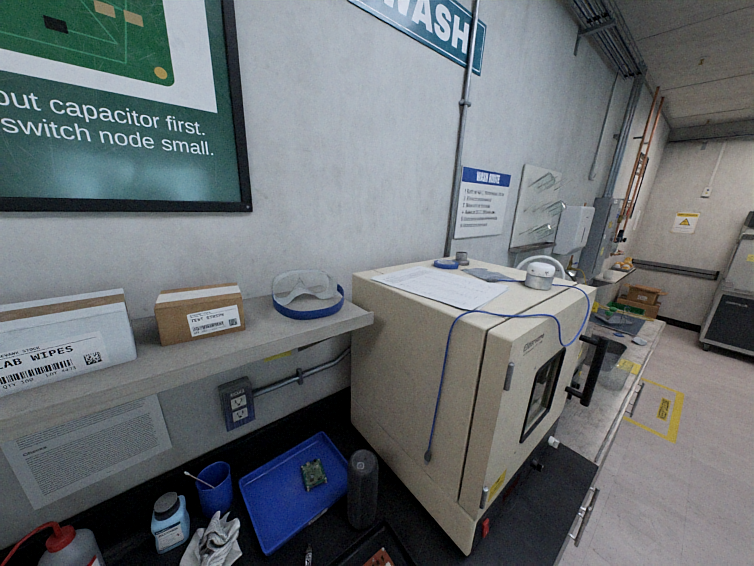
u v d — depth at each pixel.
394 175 0.889
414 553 0.600
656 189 3.966
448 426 0.564
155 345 0.460
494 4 0.987
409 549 0.607
